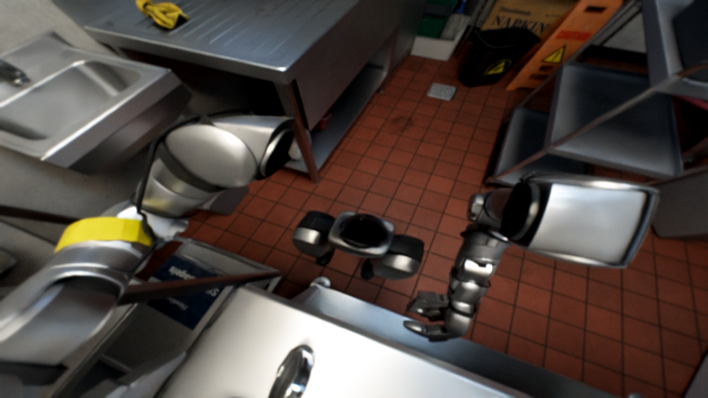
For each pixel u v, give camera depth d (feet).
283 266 3.820
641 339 3.281
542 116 4.731
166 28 2.145
